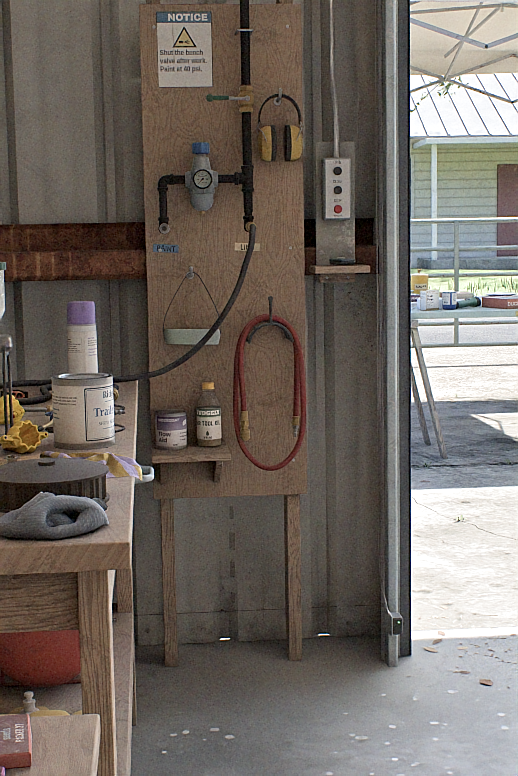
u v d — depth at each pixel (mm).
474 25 8521
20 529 1598
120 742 2422
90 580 1613
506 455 6926
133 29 3653
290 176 3539
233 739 3178
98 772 1646
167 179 3439
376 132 3550
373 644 3871
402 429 3677
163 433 3493
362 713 3331
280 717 3314
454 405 8823
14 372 3770
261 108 3444
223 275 3557
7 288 3742
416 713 3325
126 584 3224
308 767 3007
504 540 5097
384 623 3690
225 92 3495
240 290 3567
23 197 3684
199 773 2985
